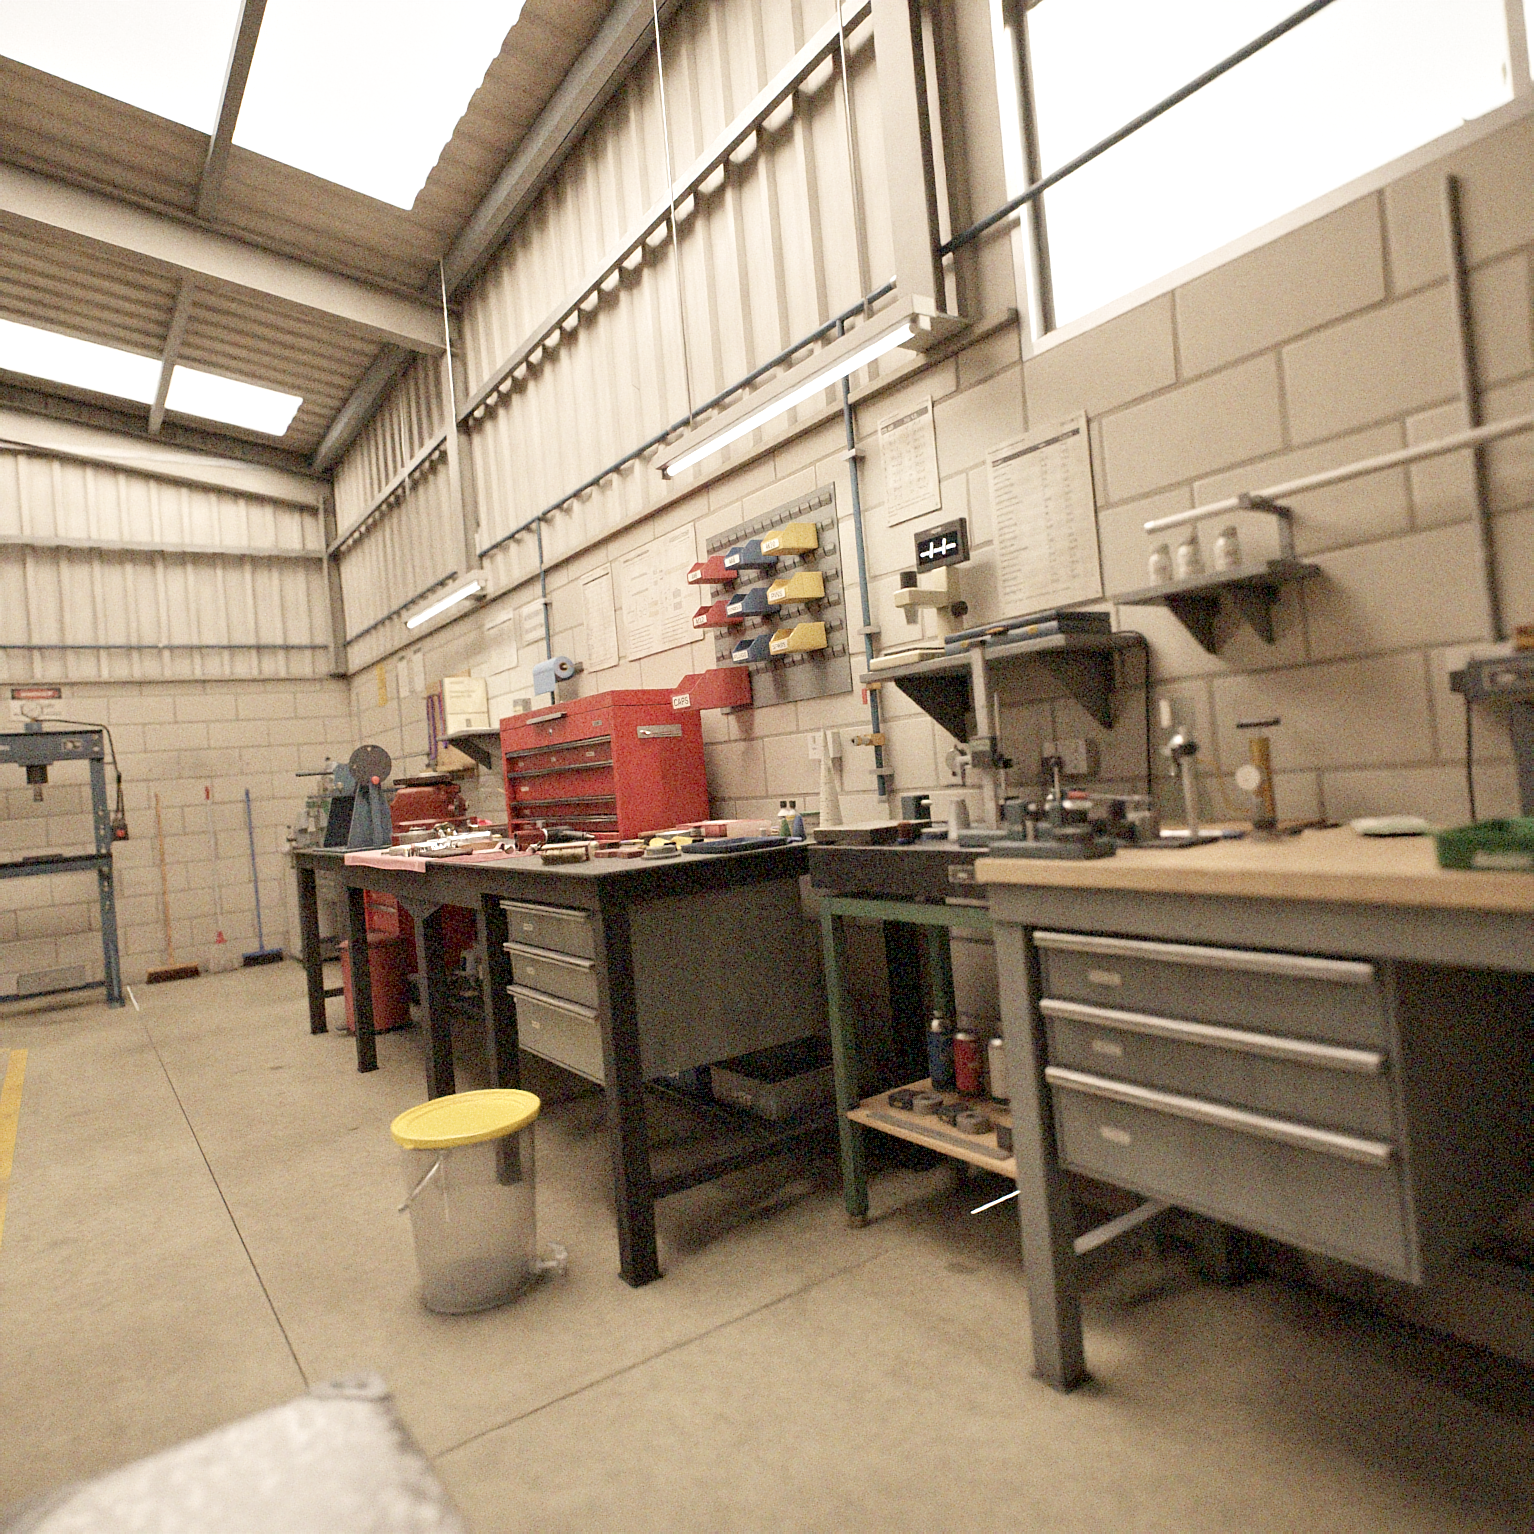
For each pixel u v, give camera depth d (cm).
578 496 438.7
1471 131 164.8
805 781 320.5
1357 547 182.6
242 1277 241.5
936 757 272.7
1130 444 218.7
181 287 526.3
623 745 338.4
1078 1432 161.6
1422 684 175.2
